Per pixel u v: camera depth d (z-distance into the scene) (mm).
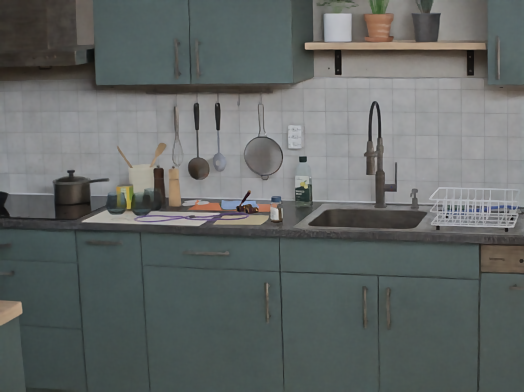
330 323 4637
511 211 4787
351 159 5097
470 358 4535
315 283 4618
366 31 4978
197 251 4705
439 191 5036
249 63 4758
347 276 4582
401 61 4970
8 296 4953
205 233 4660
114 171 5364
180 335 4798
